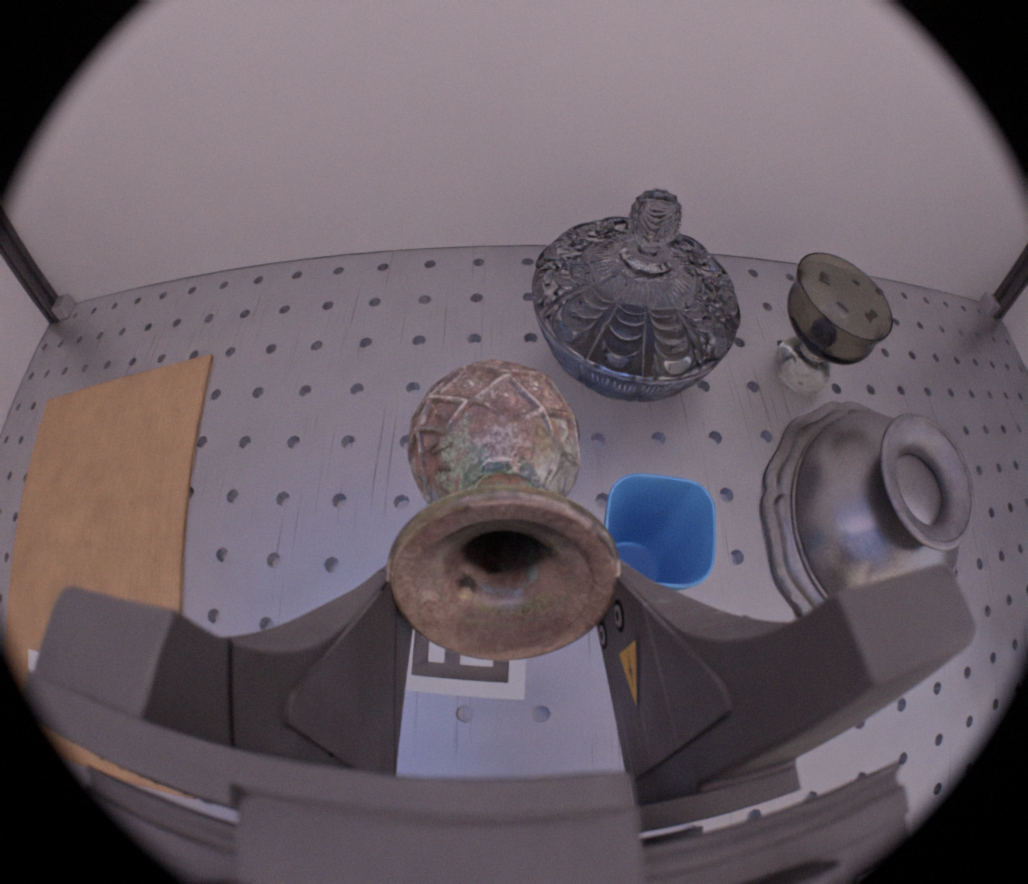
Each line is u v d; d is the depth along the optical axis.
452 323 0.470
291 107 0.360
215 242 0.484
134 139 0.341
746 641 0.055
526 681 0.315
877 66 0.287
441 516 0.106
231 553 0.355
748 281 0.508
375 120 0.386
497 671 0.318
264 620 0.335
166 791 0.241
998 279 0.482
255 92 0.338
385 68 0.341
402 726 0.296
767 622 0.072
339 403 0.426
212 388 0.436
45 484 0.371
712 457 0.400
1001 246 0.428
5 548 0.330
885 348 0.467
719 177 0.438
